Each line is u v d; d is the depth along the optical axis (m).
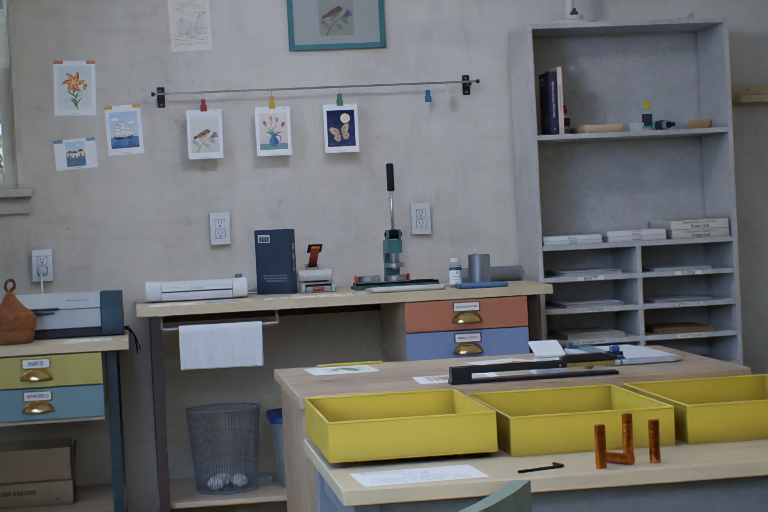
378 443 3.092
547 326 6.682
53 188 6.429
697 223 6.448
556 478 2.897
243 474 6.079
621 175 6.709
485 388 3.611
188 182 6.498
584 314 6.701
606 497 2.940
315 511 3.568
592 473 2.906
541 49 6.655
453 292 5.935
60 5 6.418
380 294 5.900
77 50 6.430
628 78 6.705
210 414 6.528
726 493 2.970
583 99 6.682
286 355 6.563
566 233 6.684
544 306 6.359
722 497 2.969
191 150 6.417
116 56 6.451
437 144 6.625
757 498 2.977
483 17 6.639
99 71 6.443
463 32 6.630
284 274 6.256
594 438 2.947
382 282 6.245
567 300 6.621
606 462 2.945
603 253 6.706
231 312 6.446
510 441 3.133
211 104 6.503
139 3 6.458
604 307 6.392
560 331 6.584
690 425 3.171
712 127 6.614
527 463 3.042
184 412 6.514
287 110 6.463
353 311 6.509
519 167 6.577
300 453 3.740
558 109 6.390
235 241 6.527
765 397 3.620
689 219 6.511
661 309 6.743
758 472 2.945
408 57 6.602
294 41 6.518
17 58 6.401
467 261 6.651
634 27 6.468
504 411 3.548
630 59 6.704
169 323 6.499
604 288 6.710
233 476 6.061
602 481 2.908
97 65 6.442
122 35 6.452
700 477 2.931
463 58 6.632
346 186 6.580
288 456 4.064
